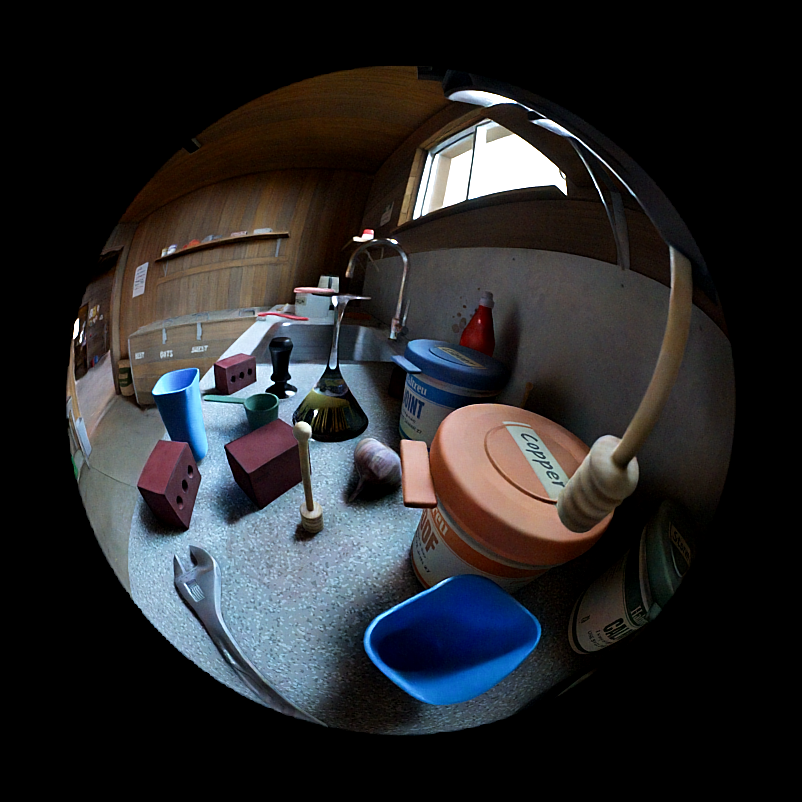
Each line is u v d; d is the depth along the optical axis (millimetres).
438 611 94
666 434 141
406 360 286
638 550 69
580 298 278
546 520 81
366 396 435
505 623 63
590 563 151
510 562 84
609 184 93
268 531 166
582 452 138
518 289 408
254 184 1169
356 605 126
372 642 56
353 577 150
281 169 1188
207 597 69
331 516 203
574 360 309
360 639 96
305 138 704
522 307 406
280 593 115
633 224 112
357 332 1014
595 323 260
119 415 946
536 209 303
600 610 60
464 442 129
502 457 126
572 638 61
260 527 166
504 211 389
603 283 226
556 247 296
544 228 306
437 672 58
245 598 96
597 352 264
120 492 445
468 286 558
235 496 185
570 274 284
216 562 109
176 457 138
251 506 183
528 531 76
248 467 167
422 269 782
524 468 119
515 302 421
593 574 134
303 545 166
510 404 455
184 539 110
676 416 123
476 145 444
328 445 297
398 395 444
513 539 77
